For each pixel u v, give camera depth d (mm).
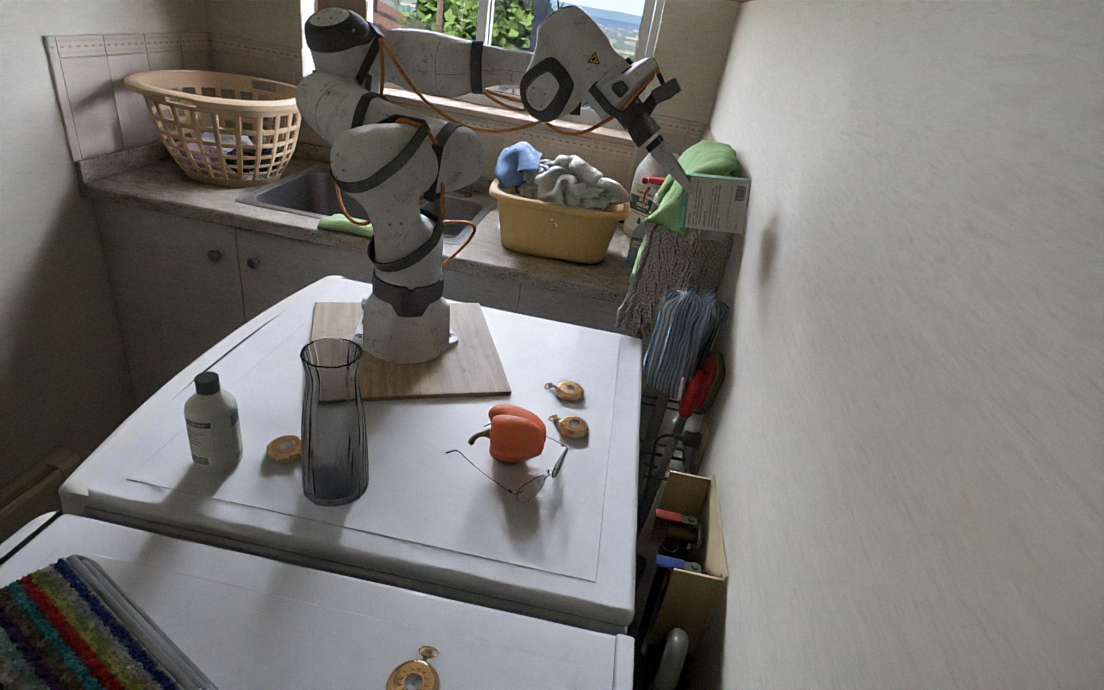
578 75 972
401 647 615
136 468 759
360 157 832
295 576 668
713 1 1824
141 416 841
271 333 1076
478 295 1707
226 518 714
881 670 420
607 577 725
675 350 1123
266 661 582
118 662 441
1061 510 298
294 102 1766
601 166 2086
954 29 498
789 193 880
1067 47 360
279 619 621
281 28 2023
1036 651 296
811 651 528
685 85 1940
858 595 470
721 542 854
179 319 1884
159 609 611
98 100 1686
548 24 951
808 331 692
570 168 1605
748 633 689
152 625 488
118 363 1961
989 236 398
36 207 1576
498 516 781
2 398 1589
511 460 858
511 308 1712
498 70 1133
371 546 711
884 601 433
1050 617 292
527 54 1116
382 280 991
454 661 611
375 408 935
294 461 810
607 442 950
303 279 1759
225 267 1775
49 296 1666
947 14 515
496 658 621
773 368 791
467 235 1784
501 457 856
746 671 671
